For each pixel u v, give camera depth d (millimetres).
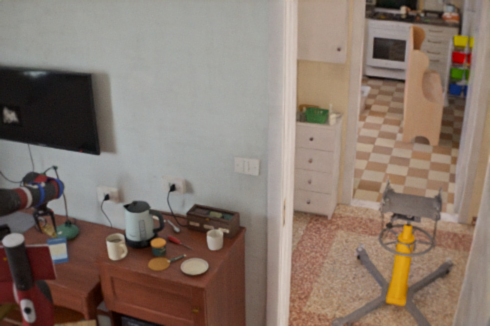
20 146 3120
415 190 4947
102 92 2754
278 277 2832
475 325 1703
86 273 2706
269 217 2698
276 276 2834
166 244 2632
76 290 2588
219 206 2789
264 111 2487
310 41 4122
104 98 2765
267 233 2742
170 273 2432
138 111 2725
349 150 4528
